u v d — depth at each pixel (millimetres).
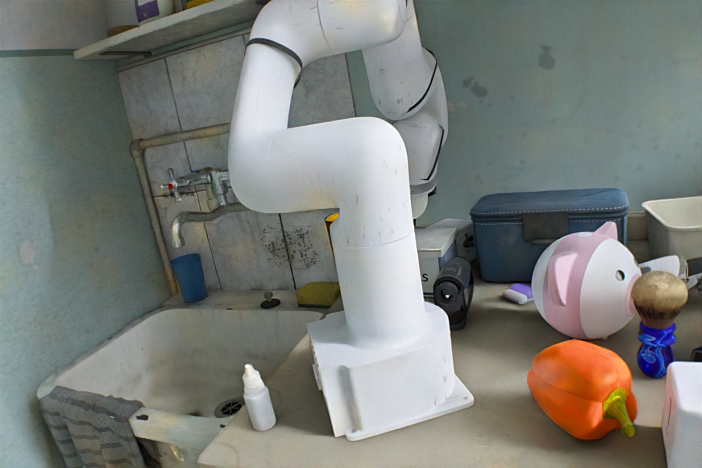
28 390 811
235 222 1059
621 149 754
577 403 358
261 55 489
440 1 781
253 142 436
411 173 705
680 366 341
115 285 1024
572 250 487
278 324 964
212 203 1033
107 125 1022
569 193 698
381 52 596
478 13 766
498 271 704
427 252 680
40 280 855
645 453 348
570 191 705
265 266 1068
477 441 403
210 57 953
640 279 423
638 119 731
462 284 575
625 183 768
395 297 434
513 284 701
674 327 415
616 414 350
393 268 427
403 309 439
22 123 831
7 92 802
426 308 505
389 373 426
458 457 389
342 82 876
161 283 1155
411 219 441
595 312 465
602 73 729
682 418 297
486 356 531
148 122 1059
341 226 427
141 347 999
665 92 704
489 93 801
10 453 761
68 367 848
